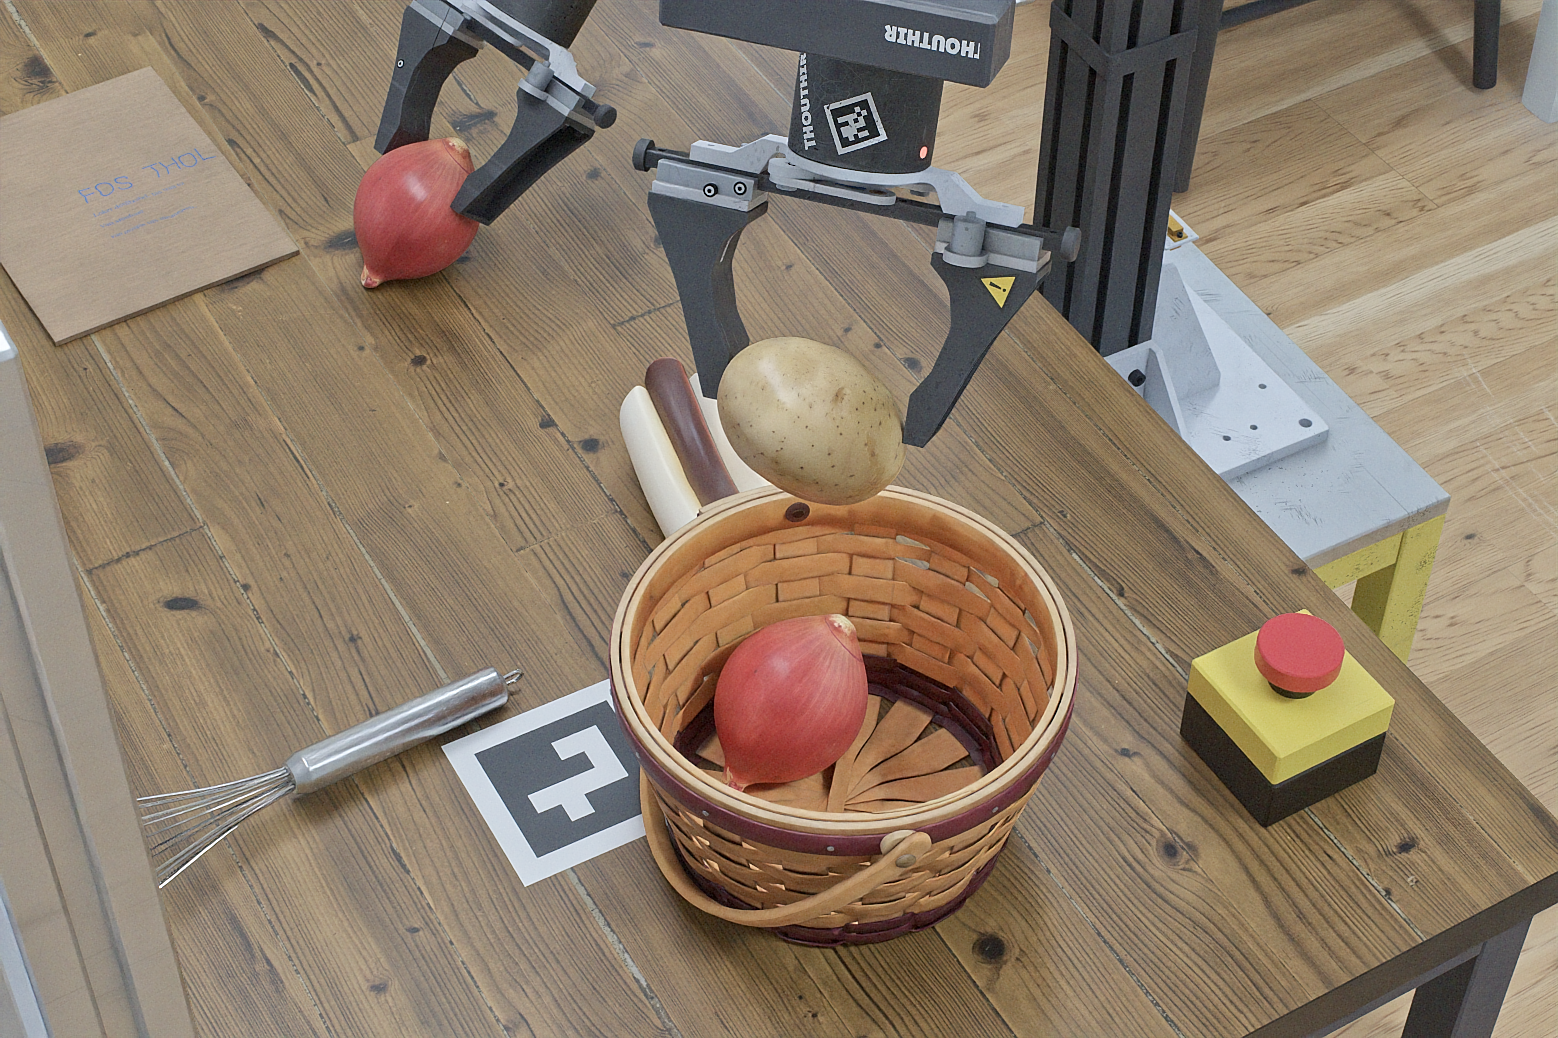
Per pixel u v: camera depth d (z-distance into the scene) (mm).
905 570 1260
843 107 993
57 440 1419
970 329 1020
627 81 1647
